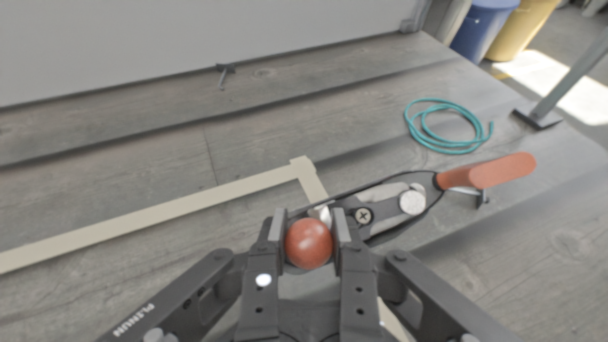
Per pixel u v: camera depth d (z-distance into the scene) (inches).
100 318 11.29
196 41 21.94
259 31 23.30
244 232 13.80
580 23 100.81
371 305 3.21
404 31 28.10
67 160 16.83
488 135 18.20
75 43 18.99
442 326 3.44
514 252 13.22
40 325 11.13
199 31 21.47
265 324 2.97
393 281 4.29
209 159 16.96
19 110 19.88
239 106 20.37
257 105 20.47
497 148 17.72
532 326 11.21
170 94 21.27
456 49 74.09
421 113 19.75
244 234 13.73
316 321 3.27
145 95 21.17
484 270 12.66
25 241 13.43
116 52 20.36
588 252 13.26
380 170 16.47
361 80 22.71
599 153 17.49
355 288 3.47
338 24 25.70
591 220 14.38
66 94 21.17
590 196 15.36
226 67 22.80
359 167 16.62
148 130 18.62
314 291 12.01
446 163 16.87
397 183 7.67
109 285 12.13
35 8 16.90
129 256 12.97
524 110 19.52
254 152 17.36
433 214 14.54
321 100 20.91
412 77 23.04
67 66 19.84
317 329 3.17
